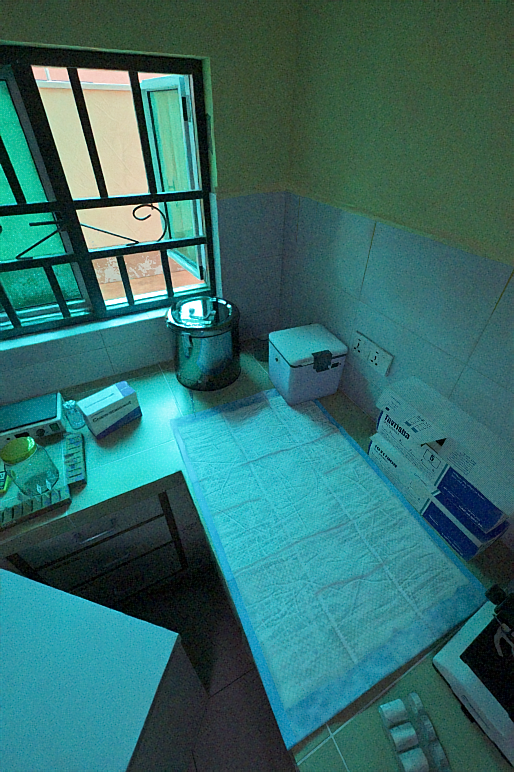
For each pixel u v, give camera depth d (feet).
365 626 2.362
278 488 3.221
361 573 2.634
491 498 2.422
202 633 4.658
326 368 3.846
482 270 2.396
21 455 2.858
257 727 3.953
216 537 2.843
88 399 3.618
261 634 2.318
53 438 3.690
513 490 2.255
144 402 4.163
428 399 2.926
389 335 3.376
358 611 2.432
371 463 3.447
